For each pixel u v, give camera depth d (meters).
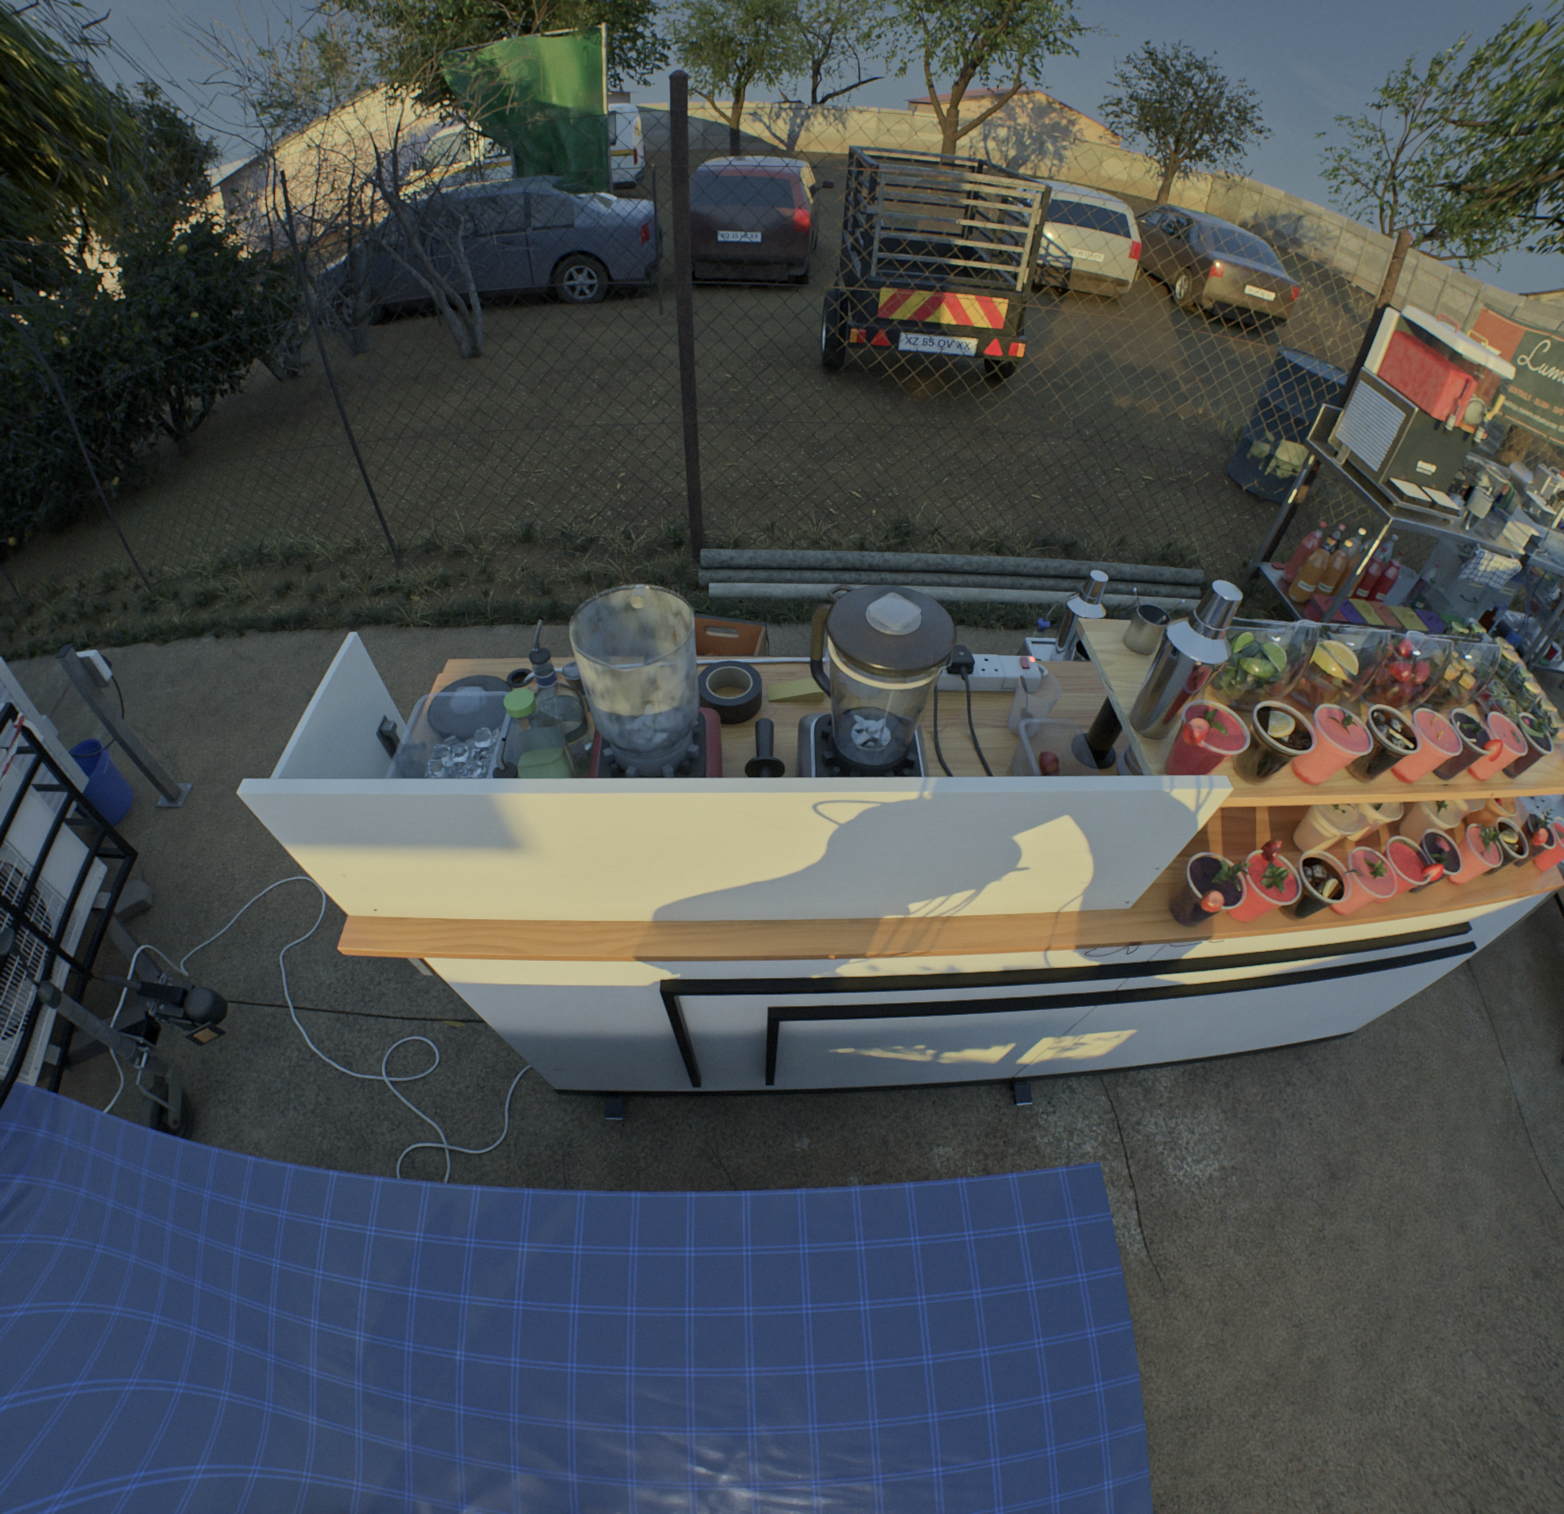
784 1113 1.620
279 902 1.897
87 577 2.995
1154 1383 1.204
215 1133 1.439
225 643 2.657
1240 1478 1.006
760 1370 0.646
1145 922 0.965
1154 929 0.958
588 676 0.790
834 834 0.783
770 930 0.939
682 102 1.706
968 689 1.188
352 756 0.913
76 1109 0.702
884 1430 0.605
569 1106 1.601
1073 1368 0.643
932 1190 0.780
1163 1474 1.043
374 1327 0.627
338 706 0.876
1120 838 0.819
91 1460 0.479
